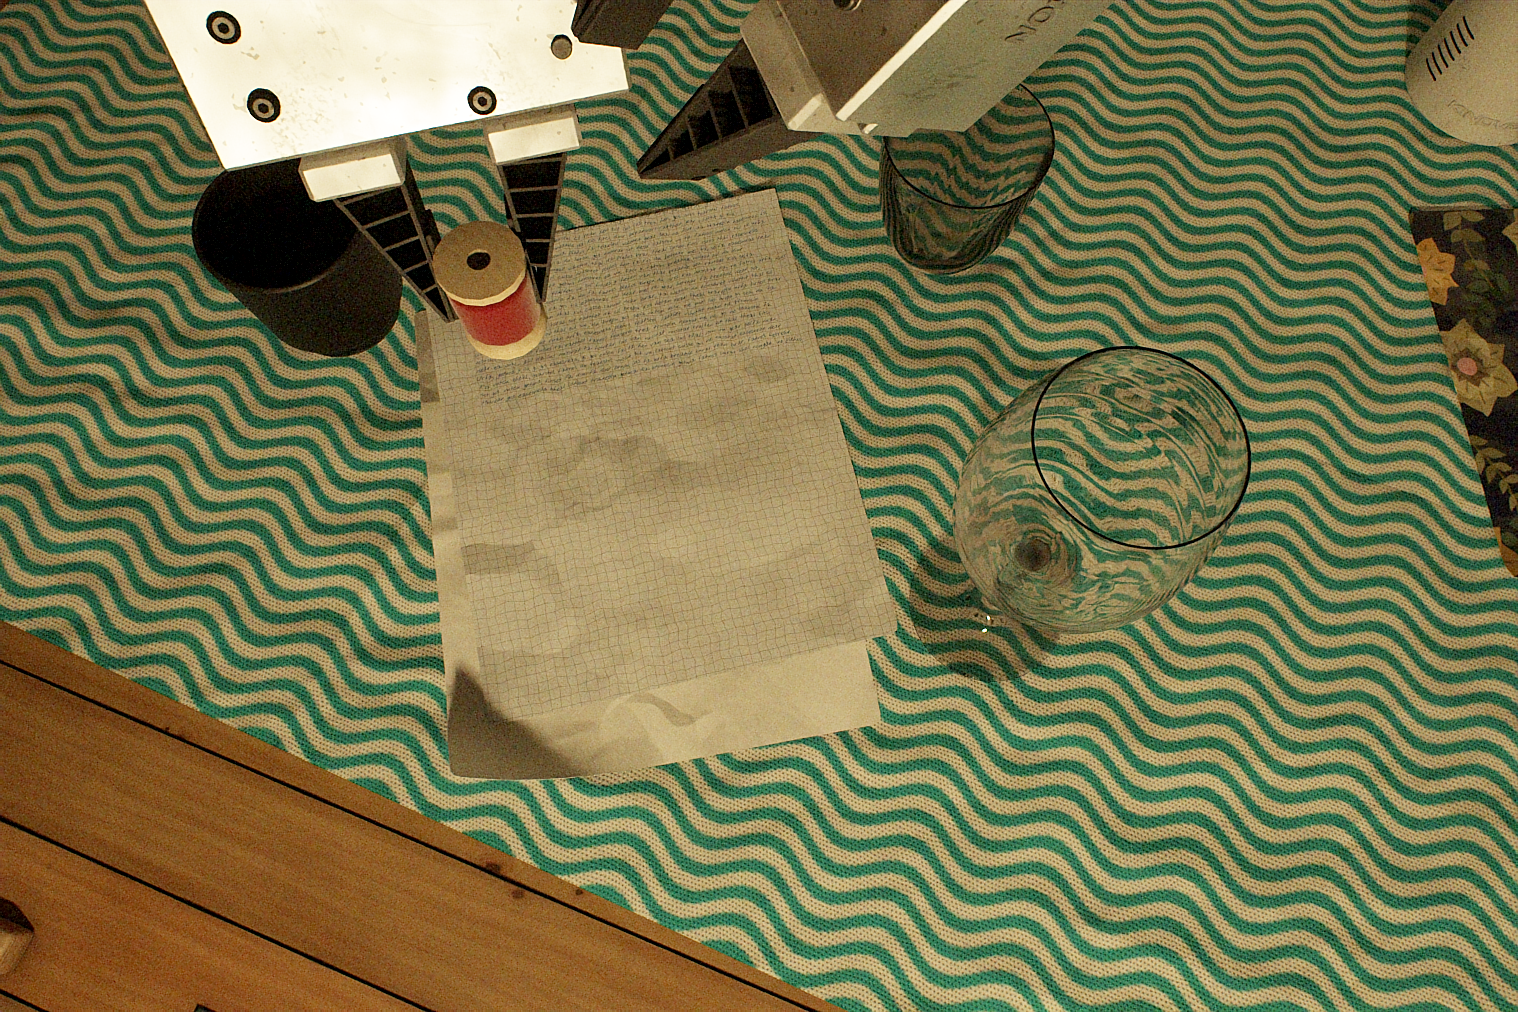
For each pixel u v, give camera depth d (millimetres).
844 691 526
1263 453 572
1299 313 601
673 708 523
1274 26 669
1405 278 609
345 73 285
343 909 1206
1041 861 502
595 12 273
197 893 1209
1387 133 643
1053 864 501
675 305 596
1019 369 587
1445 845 506
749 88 246
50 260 602
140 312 592
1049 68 656
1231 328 597
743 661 530
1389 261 613
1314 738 522
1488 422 578
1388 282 608
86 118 634
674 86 648
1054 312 599
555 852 500
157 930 1196
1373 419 580
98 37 654
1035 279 606
